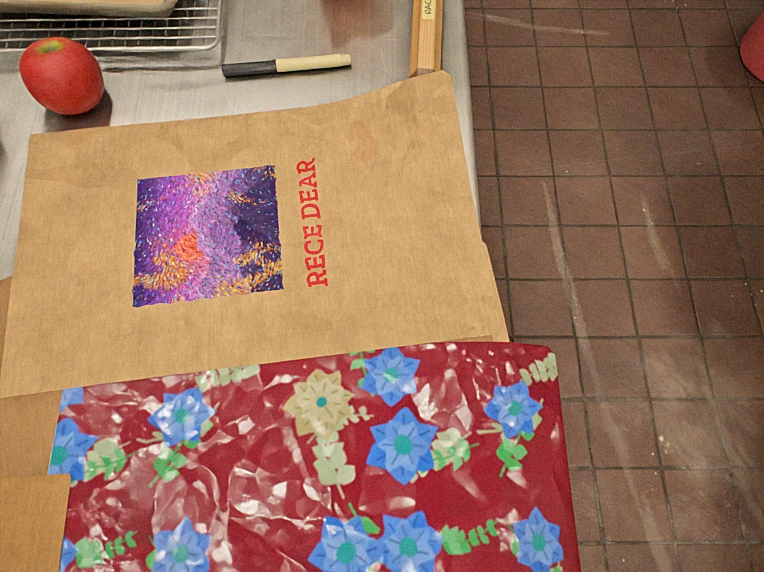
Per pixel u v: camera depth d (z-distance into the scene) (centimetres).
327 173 56.1
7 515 44.2
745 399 139.7
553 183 161.8
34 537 43.6
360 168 56.2
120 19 60.9
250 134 57.9
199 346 49.3
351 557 43.5
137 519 44.2
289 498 45.0
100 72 56.8
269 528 44.2
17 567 42.9
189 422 47.0
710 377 141.6
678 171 163.6
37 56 53.0
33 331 49.7
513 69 176.6
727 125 169.7
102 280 51.6
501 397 48.4
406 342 49.6
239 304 50.9
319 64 60.3
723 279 151.4
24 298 50.9
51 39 54.9
